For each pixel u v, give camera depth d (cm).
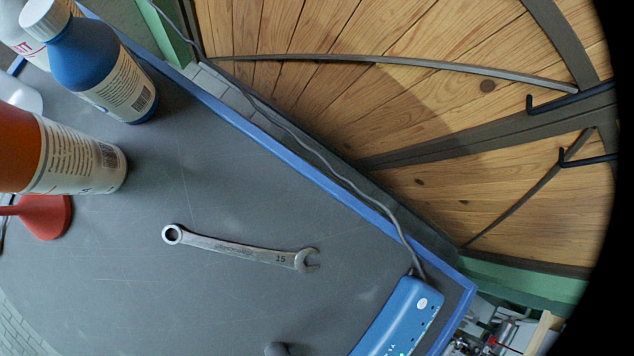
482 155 50.6
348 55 57.1
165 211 26.1
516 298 28.5
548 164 33.1
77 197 25.1
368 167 106.9
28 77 27.6
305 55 68.1
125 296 23.1
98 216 25.0
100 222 24.8
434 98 49.7
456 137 51.2
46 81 27.8
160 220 25.8
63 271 22.6
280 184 28.1
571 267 40.1
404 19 38.7
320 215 27.7
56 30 11.4
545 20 17.0
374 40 48.6
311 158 121.6
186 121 28.7
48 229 21.5
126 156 27.0
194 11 84.3
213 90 124.6
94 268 23.4
